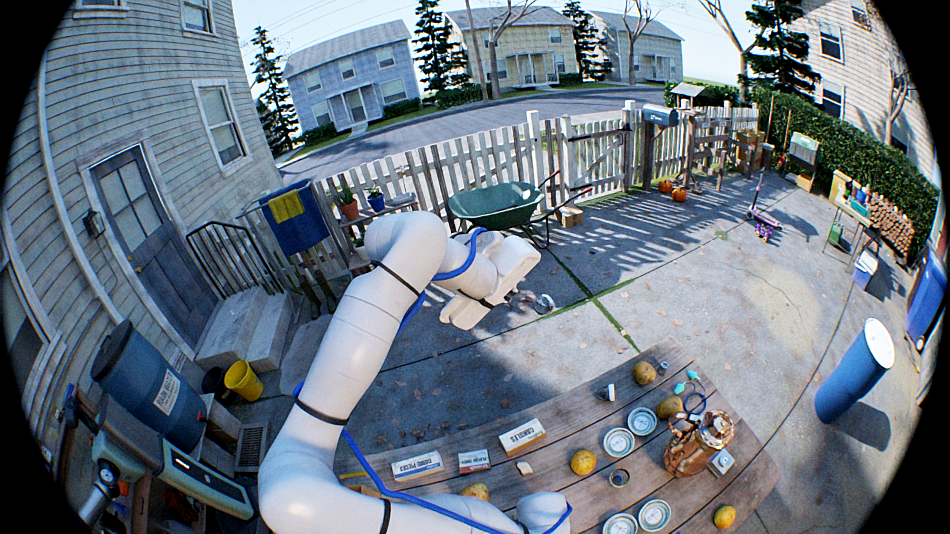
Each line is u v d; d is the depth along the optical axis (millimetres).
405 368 2024
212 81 2640
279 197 2037
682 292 2051
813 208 2412
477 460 725
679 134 3435
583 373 1729
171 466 564
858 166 1612
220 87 2941
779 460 735
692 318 1821
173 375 1118
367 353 260
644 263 2441
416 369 2004
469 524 248
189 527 618
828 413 645
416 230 302
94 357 657
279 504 149
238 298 2553
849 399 486
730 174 3660
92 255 815
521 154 3029
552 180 3298
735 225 2574
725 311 1760
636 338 1837
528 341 2040
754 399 1137
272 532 867
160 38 1293
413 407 1748
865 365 408
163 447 598
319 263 3014
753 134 3227
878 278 971
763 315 1581
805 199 2642
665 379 808
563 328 2069
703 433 436
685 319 1835
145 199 1577
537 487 641
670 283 2166
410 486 692
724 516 351
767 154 3511
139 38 928
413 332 2310
